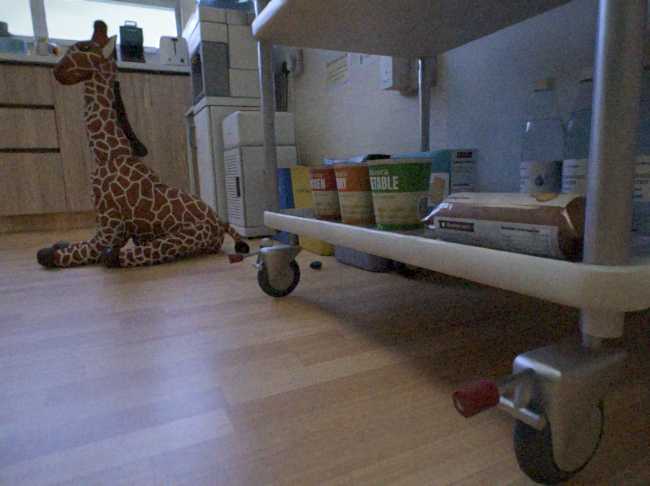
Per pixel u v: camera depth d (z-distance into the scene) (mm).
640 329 630
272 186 850
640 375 492
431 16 724
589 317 286
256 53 1934
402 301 813
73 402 478
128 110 2430
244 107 1942
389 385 490
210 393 487
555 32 811
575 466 315
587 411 304
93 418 444
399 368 532
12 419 447
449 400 453
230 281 1027
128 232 1334
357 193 695
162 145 2529
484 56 965
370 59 1369
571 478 332
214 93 1877
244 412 444
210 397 478
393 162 588
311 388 490
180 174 2593
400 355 570
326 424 417
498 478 335
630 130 261
